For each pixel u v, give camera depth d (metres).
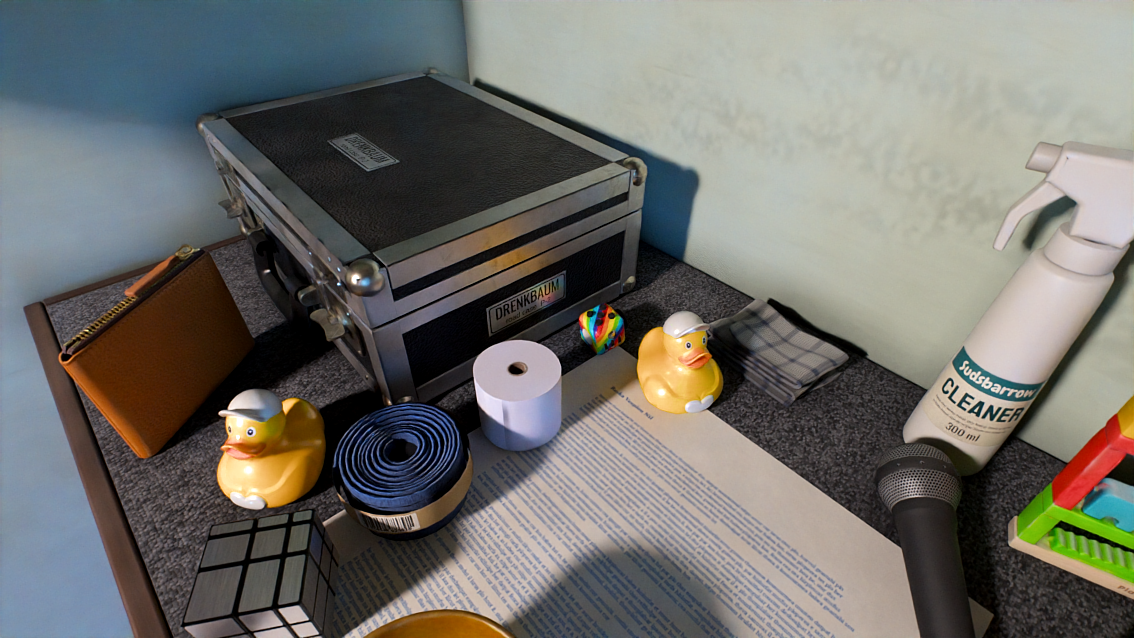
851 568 0.364
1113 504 0.327
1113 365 0.386
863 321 0.510
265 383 0.479
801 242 0.520
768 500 0.402
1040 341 0.338
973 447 0.395
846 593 0.351
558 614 0.338
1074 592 0.355
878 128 0.429
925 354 0.480
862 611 0.343
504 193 0.451
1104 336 0.382
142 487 0.399
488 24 0.704
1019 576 0.362
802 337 0.510
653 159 0.606
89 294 0.567
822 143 0.465
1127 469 0.408
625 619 0.337
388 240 0.394
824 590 0.353
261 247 0.525
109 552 0.361
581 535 0.379
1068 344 0.339
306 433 0.402
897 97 0.410
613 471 0.419
